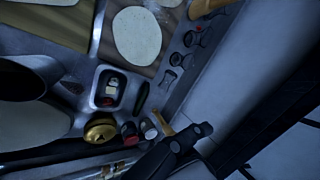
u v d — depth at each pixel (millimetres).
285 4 231
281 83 213
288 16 224
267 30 249
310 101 178
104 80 293
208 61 348
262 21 261
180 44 358
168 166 76
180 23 315
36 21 169
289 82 184
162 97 471
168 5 251
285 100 183
